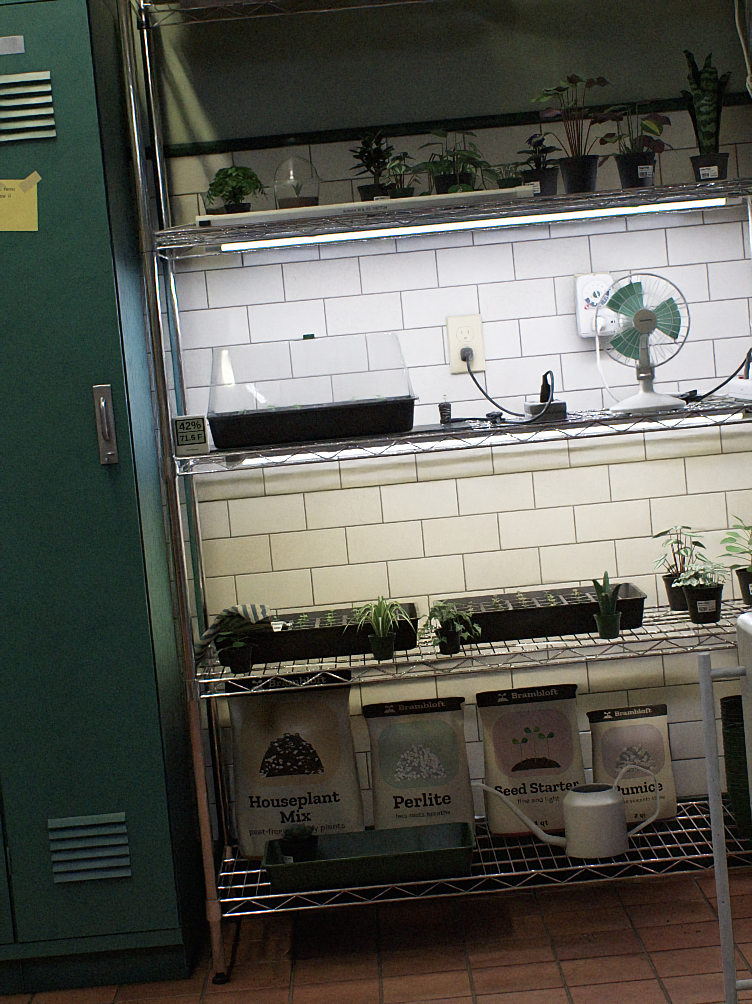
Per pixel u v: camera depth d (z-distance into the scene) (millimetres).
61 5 3819
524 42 4283
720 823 2050
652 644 4369
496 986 3752
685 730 4382
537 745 4175
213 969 3923
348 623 3934
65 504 3882
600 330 4255
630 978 3727
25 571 3890
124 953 3973
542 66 4287
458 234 4306
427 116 4291
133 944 3943
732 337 4328
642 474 4344
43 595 3893
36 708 3908
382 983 3833
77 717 3910
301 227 4045
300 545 4347
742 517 4353
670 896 4225
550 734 4180
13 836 3924
